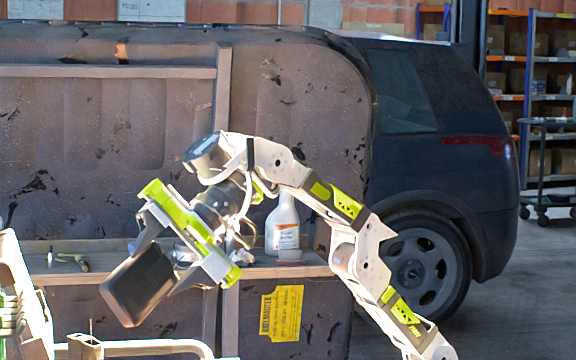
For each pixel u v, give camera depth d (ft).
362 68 9.801
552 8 33.698
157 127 9.252
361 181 9.968
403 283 16.144
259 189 4.839
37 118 8.963
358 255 5.169
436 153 15.830
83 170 9.239
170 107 9.228
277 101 9.445
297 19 28.948
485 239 16.292
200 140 4.756
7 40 8.659
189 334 10.114
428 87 16.053
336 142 9.752
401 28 30.676
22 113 8.901
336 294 10.359
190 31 9.247
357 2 29.866
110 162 9.275
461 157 15.968
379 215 15.941
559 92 32.759
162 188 4.617
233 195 4.716
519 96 31.427
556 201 26.424
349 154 9.831
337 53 9.440
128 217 9.510
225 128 9.234
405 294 16.082
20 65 8.606
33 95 8.876
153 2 26.678
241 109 9.400
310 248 9.951
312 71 9.435
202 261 4.645
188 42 9.060
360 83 9.595
